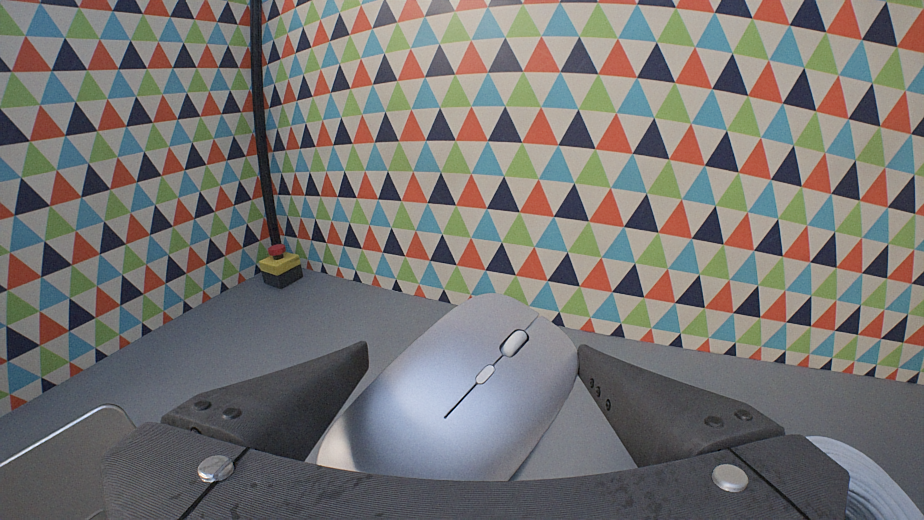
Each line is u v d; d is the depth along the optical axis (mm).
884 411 233
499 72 401
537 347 123
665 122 340
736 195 331
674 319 428
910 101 176
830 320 310
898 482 155
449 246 539
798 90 244
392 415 101
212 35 440
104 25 267
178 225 486
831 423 246
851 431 226
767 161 296
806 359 343
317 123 553
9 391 221
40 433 210
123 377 333
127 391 311
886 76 182
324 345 462
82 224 316
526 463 287
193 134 475
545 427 103
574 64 358
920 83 164
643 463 64
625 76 339
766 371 357
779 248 323
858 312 284
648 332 453
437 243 546
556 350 124
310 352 445
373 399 106
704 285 391
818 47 212
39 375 261
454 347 118
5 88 183
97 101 297
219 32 451
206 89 471
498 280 527
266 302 573
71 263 306
